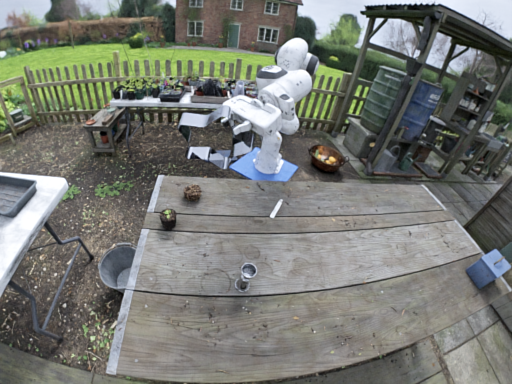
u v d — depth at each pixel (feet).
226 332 1.466
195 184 2.975
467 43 5.950
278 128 1.630
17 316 2.930
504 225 3.197
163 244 2.145
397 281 1.757
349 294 1.705
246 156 4.478
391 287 1.710
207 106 6.366
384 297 1.632
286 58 2.320
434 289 1.601
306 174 7.697
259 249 2.164
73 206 5.625
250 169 4.104
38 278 3.704
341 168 8.200
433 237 2.216
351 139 9.343
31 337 2.709
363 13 6.828
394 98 6.905
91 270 4.142
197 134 9.710
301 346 1.354
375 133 8.170
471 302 1.363
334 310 1.588
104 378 2.479
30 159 7.353
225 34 48.824
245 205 2.697
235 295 1.745
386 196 2.955
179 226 2.360
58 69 8.352
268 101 1.780
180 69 8.910
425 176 8.157
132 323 1.457
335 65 41.073
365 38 7.393
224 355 1.314
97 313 3.402
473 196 7.001
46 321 2.551
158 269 1.904
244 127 1.692
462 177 8.406
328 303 1.650
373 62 33.630
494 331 2.347
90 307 3.473
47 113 9.600
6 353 2.312
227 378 1.172
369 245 2.183
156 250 2.077
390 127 6.498
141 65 24.896
